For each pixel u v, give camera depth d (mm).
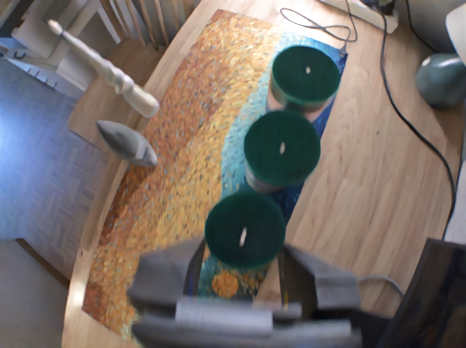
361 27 405
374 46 399
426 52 396
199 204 378
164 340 74
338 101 390
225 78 397
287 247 172
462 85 283
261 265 173
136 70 721
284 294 154
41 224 1146
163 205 380
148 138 392
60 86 876
